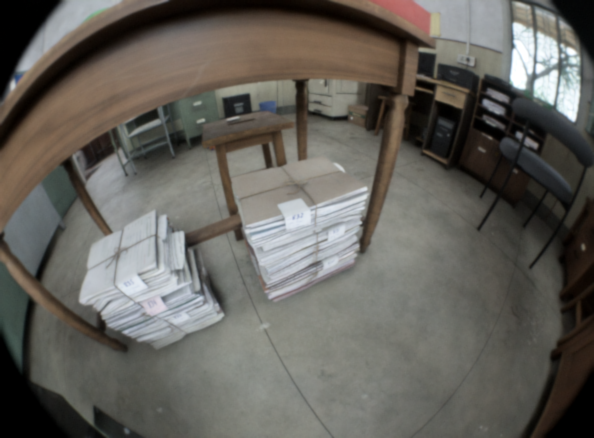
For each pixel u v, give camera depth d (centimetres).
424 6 89.5
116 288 25.1
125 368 30.4
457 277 60.9
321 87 219.3
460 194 107.4
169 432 18.6
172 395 29.8
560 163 50.6
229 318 53.8
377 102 184.7
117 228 84.8
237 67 18.7
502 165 95.4
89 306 42.7
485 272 59.9
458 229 81.8
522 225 80.3
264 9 14.3
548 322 26.4
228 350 45.5
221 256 73.4
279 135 63.0
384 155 45.8
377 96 179.2
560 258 46.0
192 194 109.1
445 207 96.1
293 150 154.6
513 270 56.5
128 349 36.6
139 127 149.3
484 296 51.5
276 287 53.4
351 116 225.2
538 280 46.2
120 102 12.6
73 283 47.7
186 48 13.6
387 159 45.9
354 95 225.6
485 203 100.0
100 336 26.3
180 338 45.4
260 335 50.2
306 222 41.4
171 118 171.1
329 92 214.5
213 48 15.4
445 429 18.8
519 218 86.3
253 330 51.4
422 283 61.4
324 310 56.9
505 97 69.4
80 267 57.2
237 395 34.8
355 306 57.4
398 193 106.2
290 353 46.2
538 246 63.1
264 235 39.4
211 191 110.6
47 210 55.4
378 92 176.2
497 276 56.7
